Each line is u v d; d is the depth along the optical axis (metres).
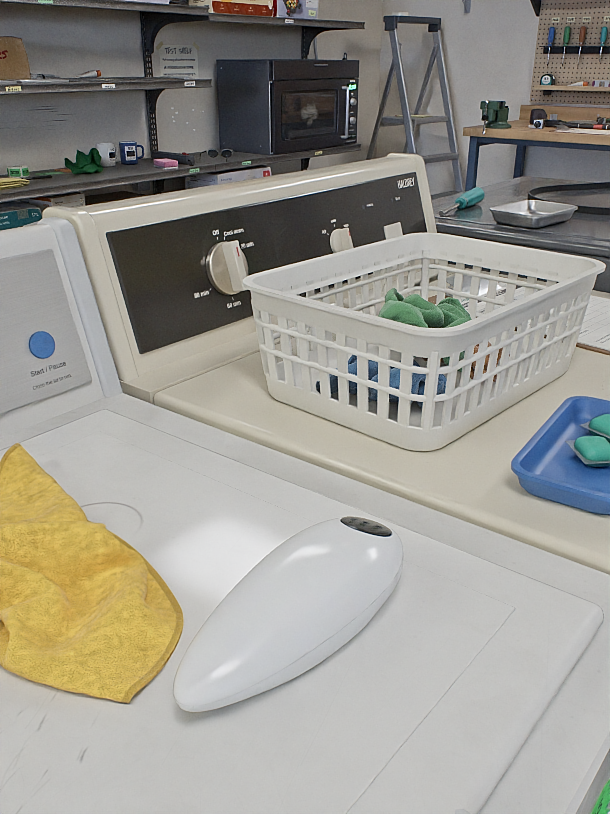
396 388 0.772
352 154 5.314
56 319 0.810
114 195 3.639
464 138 5.096
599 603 0.541
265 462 0.724
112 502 0.615
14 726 0.411
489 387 0.775
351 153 5.302
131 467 0.667
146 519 0.593
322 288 0.909
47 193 3.073
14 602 0.484
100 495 0.625
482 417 0.789
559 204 1.447
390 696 0.431
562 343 0.886
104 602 0.490
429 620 0.489
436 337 0.675
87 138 3.660
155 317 0.933
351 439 0.769
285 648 0.419
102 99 3.671
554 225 1.390
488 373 0.762
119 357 0.895
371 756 0.394
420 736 0.408
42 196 3.055
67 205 3.265
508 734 0.410
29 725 0.411
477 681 0.444
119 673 0.437
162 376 0.916
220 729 0.409
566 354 0.936
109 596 0.494
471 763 0.393
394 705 0.425
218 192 1.027
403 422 0.731
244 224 1.047
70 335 0.822
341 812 0.365
